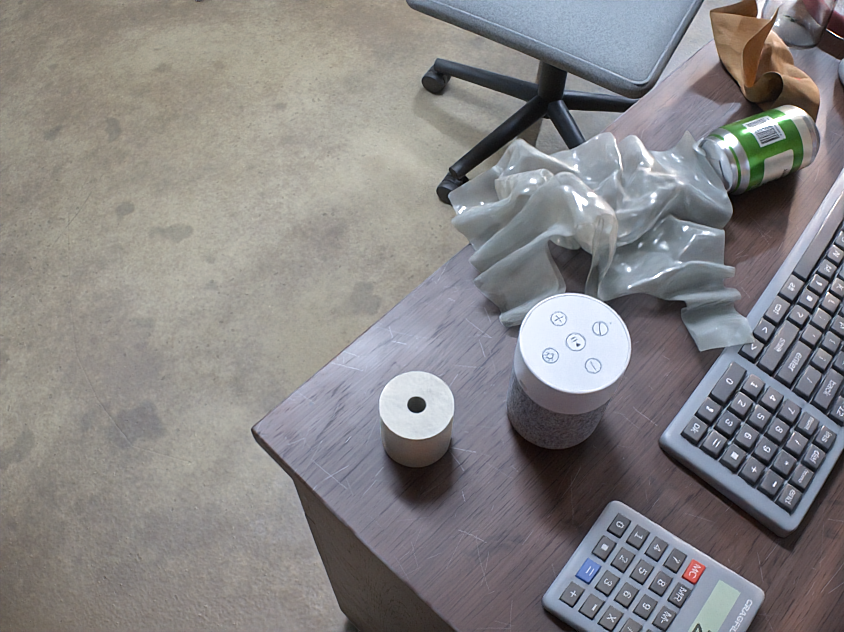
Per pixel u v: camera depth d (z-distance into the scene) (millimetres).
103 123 1844
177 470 1442
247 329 1581
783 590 615
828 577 618
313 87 1888
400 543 641
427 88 1872
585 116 1848
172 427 1482
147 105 1868
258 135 1817
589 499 658
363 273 1642
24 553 1356
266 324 1586
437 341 727
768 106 866
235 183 1751
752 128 766
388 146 1799
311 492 663
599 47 1312
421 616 741
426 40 1966
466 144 1803
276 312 1599
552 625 608
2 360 1544
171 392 1516
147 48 1967
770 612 606
